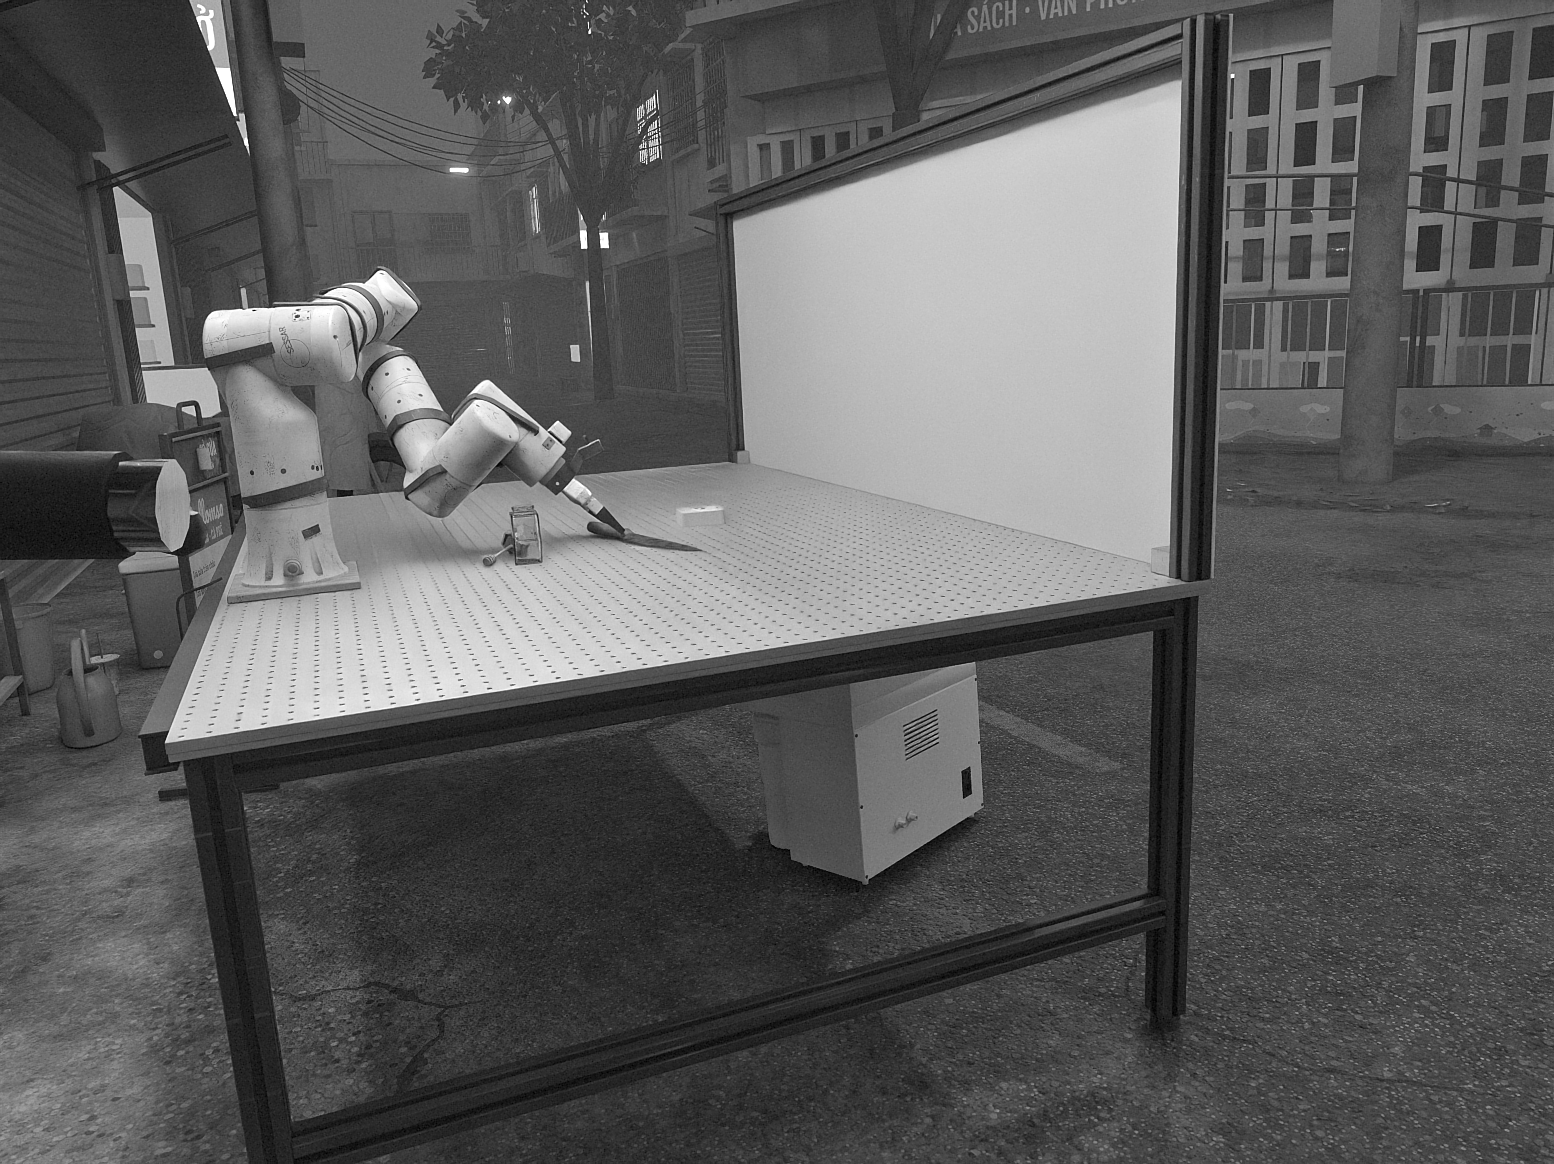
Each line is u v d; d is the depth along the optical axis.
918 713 2.251
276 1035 1.218
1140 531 1.685
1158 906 1.643
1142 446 1.658
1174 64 1.501
